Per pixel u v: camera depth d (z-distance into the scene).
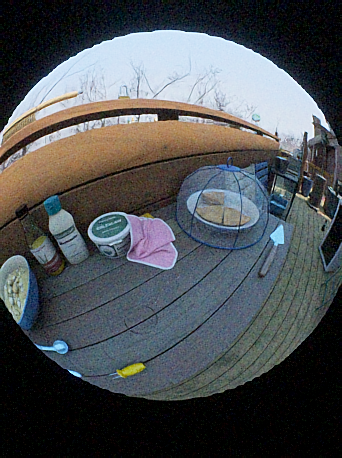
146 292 0.265
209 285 0.271
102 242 0.295
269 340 0.519
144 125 0.354
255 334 0.625
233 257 0.328
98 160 0.324
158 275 0.302
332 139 1.263
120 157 0.360
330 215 1.626
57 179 0.270
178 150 0.473
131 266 0.324
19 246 0.231
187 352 0.153
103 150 0.320
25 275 0.187
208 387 0.279
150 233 0.389
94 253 0.357
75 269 0.304
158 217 0.492
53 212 0.236
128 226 0.334
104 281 0.284
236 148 0.712
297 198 2.401
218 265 0.314
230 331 0.176
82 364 0.096
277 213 1.446
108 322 0.200
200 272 0.302
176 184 0.540
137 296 0.257
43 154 0.216
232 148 0.685
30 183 0.218
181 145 0.471
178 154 0.481
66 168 0.275
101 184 0.359
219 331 0.181
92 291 0.258
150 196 0.488
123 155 0.362
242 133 0.694
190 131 0.464
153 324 0.205
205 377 0.396
